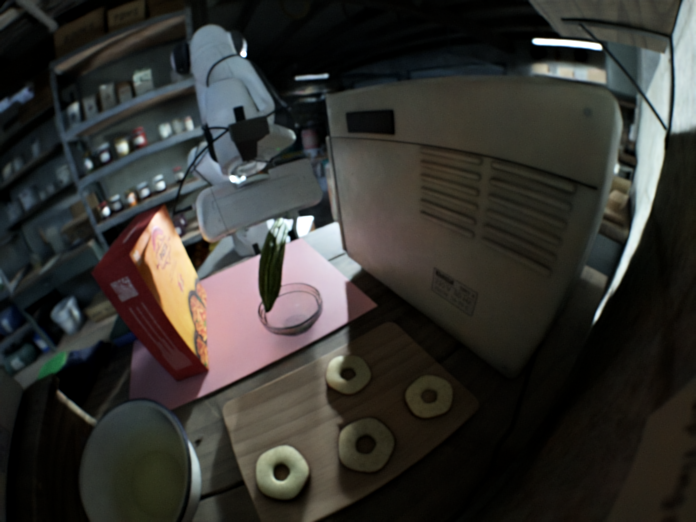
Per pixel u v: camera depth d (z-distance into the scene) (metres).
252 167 0.382
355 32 3.535
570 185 0.131
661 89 0.154
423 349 0.315
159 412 0.204
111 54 0.818
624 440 0.059
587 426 0.119
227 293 0.481
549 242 0.163
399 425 0.234
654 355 0.077
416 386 0.266
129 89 0.912
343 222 0.473
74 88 0.804
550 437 0.191
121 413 0.192
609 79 0.687
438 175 0.242
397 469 0.194
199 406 0.276
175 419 0.192
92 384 0.274
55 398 0.150
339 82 7.757
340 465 0.203
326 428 0.239
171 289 0.300
